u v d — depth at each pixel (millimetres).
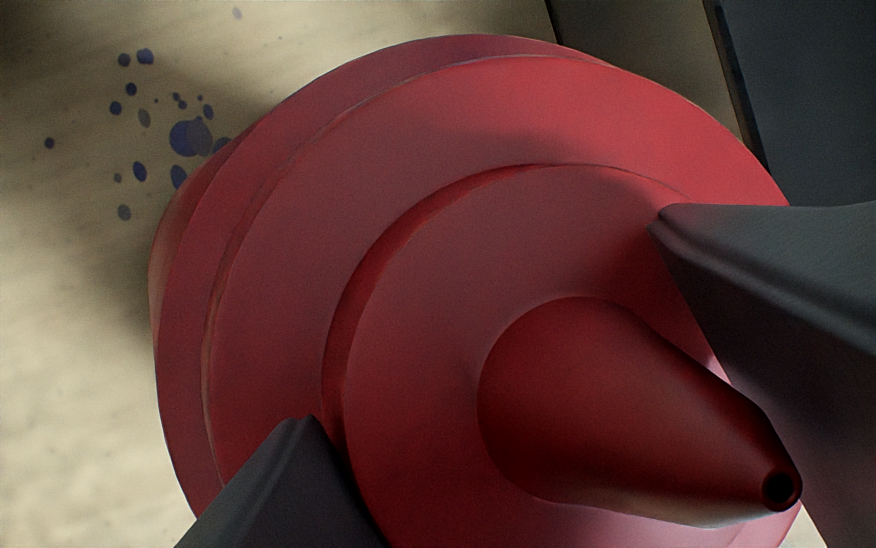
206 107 266
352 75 117
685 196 98
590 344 85
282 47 269
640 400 75
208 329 105
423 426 94
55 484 263
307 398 102
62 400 263
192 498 117
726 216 79
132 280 265
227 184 116
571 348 86
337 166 102
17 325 261
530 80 104
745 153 108
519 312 95
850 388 53
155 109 264
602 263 96
